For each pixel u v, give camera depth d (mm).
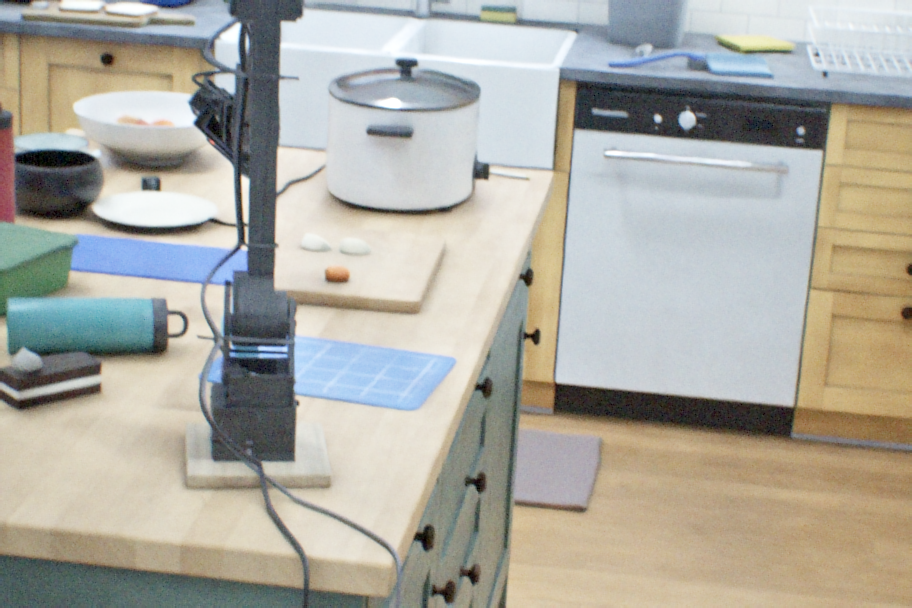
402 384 2688
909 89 4850
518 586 4235
